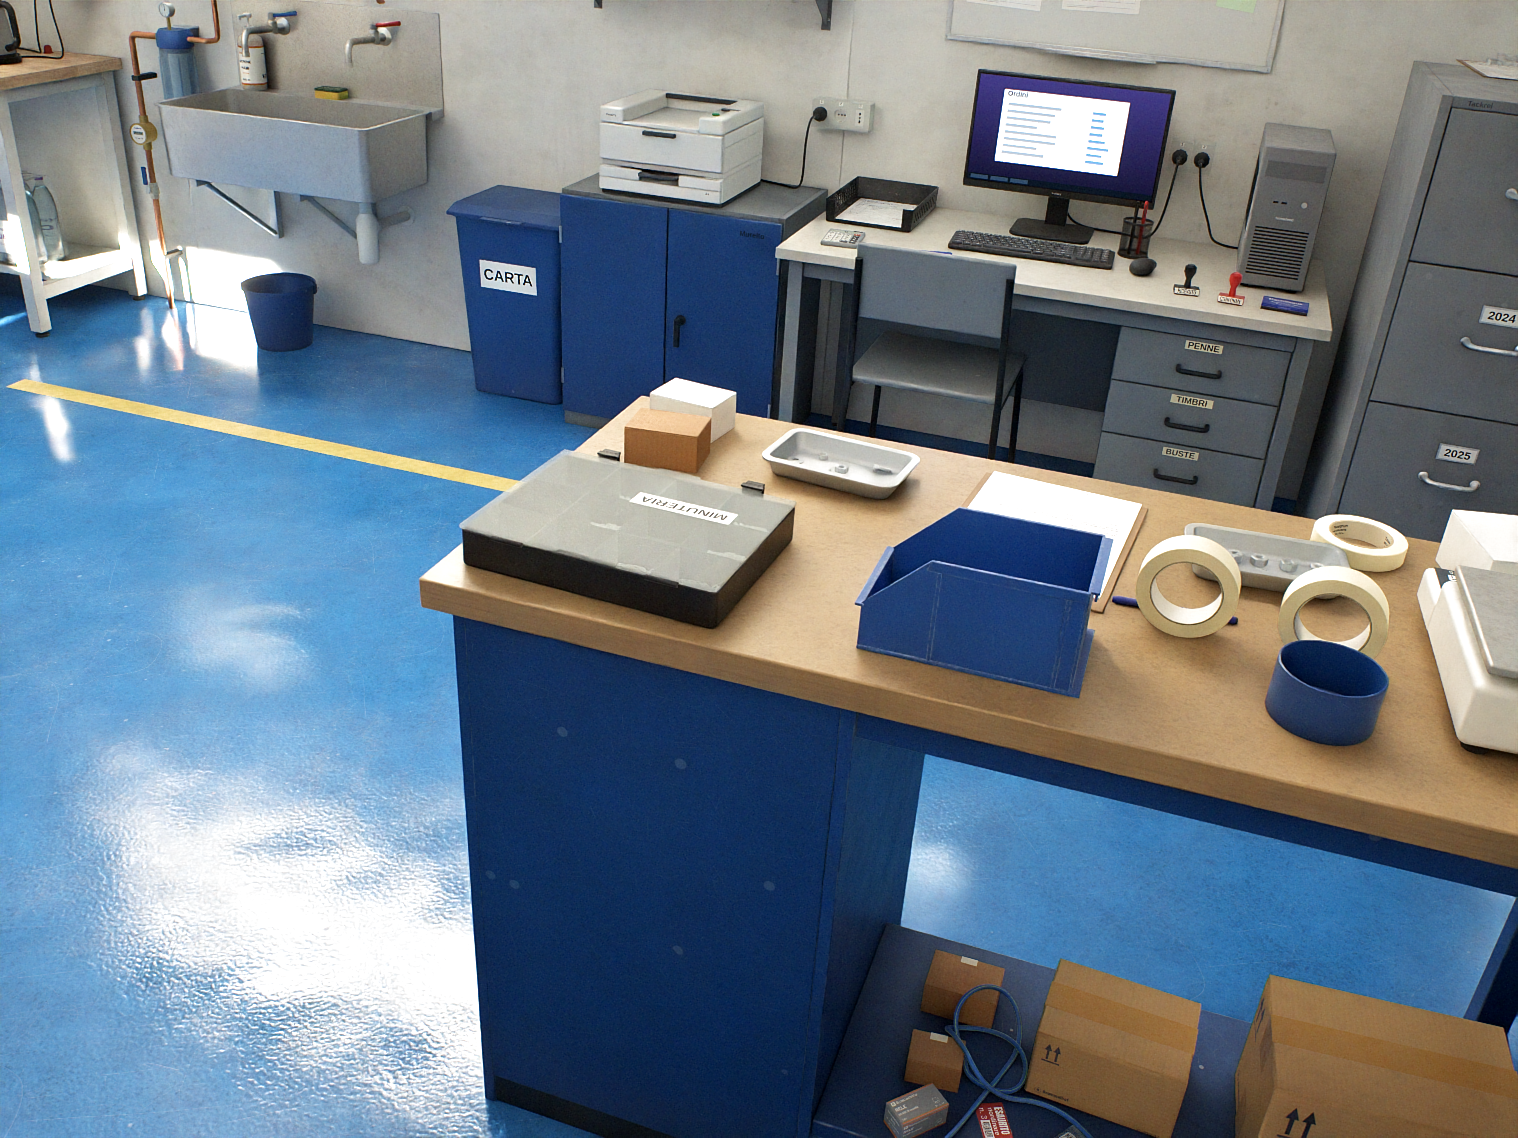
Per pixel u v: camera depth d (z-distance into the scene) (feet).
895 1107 5.719
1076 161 12.049
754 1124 5.903
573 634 4.924
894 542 5.536
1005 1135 5.763
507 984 6.044
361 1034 6.794
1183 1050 5.735
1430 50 11.201
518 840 5.602
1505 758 4.387
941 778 8.967
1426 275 9.185
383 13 14.229
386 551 11.342
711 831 5.215
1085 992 6.007
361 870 7.868
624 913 5.582
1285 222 10.871
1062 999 5.963
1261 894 8.103
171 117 13.980
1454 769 4.318
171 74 15.044
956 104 12.706
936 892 7.974
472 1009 6.983
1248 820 4.417
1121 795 4.539
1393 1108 5.187
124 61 15.610
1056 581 4.913
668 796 5.209
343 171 13.582
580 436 13.731
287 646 9.956
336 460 12.902
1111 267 11.433
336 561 11.141
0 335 15.473
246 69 14.765
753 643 4.777
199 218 16.245
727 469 6.090
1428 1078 5.326
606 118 12.416
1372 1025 5.567
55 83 14.881
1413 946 7.763
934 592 4.584
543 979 5.945
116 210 16.288
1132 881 8.150
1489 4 10.911
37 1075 6.442
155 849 7.920
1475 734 4.332
